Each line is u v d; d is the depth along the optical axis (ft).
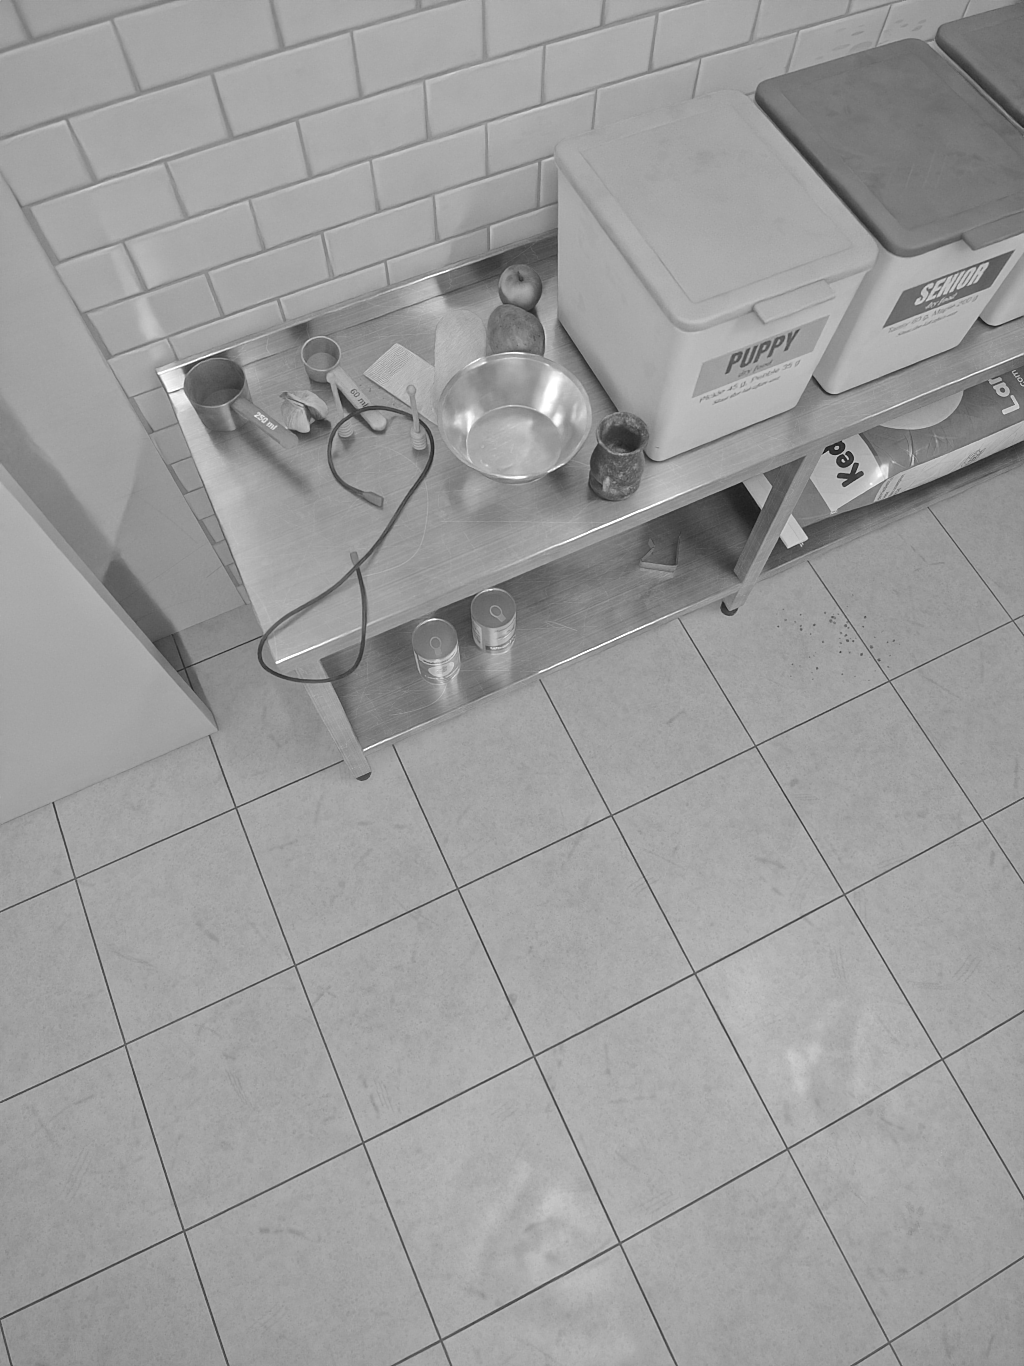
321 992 4.959
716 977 4.997
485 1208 4.558
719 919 5.117
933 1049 4.850
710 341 3.191
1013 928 5.096
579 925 5.103
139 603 5.351
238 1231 4.509
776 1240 4.502
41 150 2.924
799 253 3.173
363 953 5.040
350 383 3.910
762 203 3.268
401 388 3.992
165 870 5.209
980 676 5.692
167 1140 4.668
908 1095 4.762
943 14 4.105
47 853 5.242
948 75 3.552
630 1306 4.391
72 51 2.713
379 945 5.057
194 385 3.866
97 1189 4.575
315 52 3.052
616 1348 4.321
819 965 5.021
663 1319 4.369
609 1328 4.354
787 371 3.630
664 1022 4.906
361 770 5.242
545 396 3.896
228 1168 4.620
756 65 3.918
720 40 3.724
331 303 4.045
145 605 5.394
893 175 3.333
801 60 3.996
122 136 3.007
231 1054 4.833
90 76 2.798
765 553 5.126
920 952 5.047
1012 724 5.569
